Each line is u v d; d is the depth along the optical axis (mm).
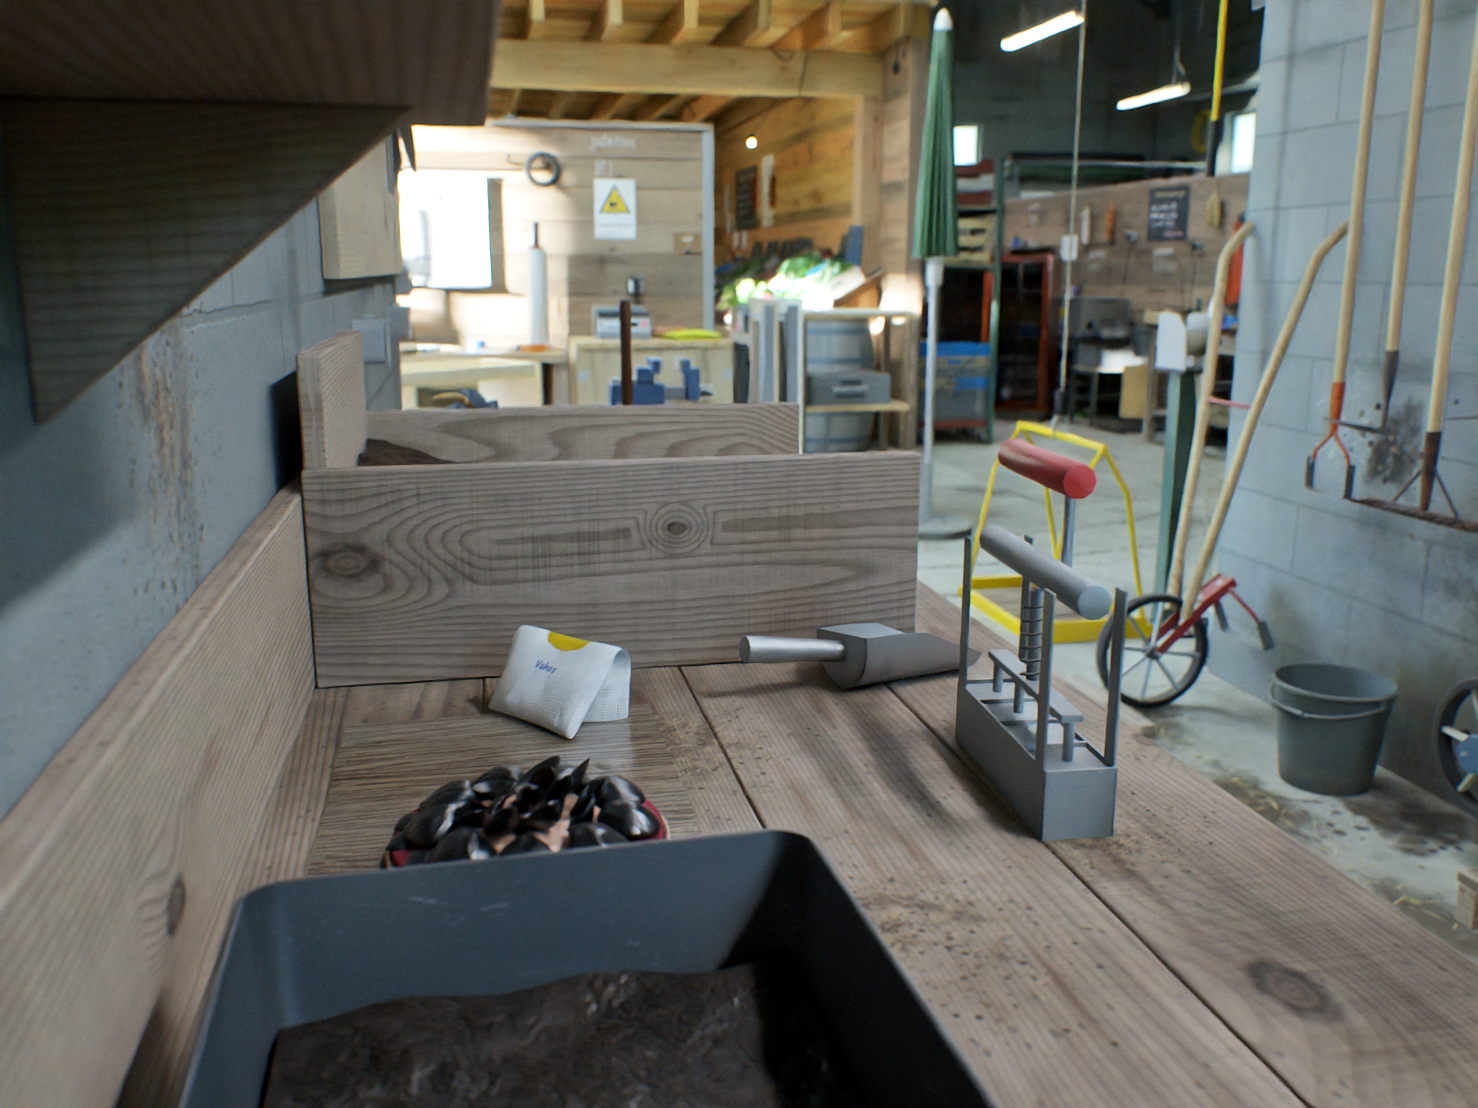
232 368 969
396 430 1572
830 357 8249
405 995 601
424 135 6018
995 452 8727
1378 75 3127
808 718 1082
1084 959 705
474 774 954
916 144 8426
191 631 694
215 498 885
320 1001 592
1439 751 2670
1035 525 6247
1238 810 899
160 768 599
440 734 1036
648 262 6359
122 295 521
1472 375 2875
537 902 611
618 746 1011
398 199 3065
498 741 1021
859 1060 547
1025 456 901
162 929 590
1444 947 718
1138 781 950
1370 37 3008
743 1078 546
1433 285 2979
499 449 1603
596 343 5868
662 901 626
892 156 8742
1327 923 744
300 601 1084
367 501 1126
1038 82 15006
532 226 6206
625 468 1167
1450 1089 594
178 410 786
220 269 528
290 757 994
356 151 528
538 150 6138
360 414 1474
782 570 1220
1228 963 701
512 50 8328
